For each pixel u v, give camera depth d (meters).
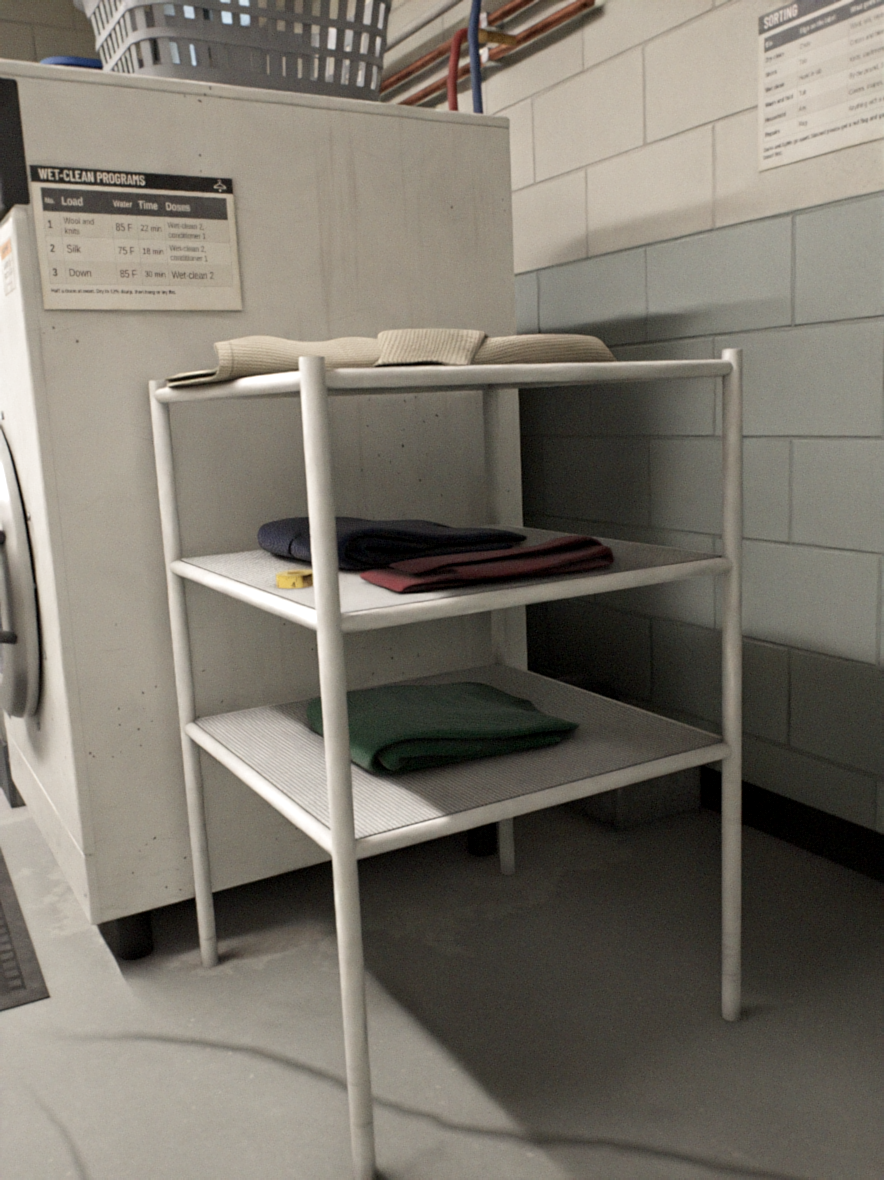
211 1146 1.317
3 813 2.474
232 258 1.667
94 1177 1.272
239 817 1.797
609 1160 1.262
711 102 2.058
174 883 1.753
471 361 1.403
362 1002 1.203
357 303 1.788
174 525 1.619
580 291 2.478
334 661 1.129
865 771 1.939
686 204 2.149
